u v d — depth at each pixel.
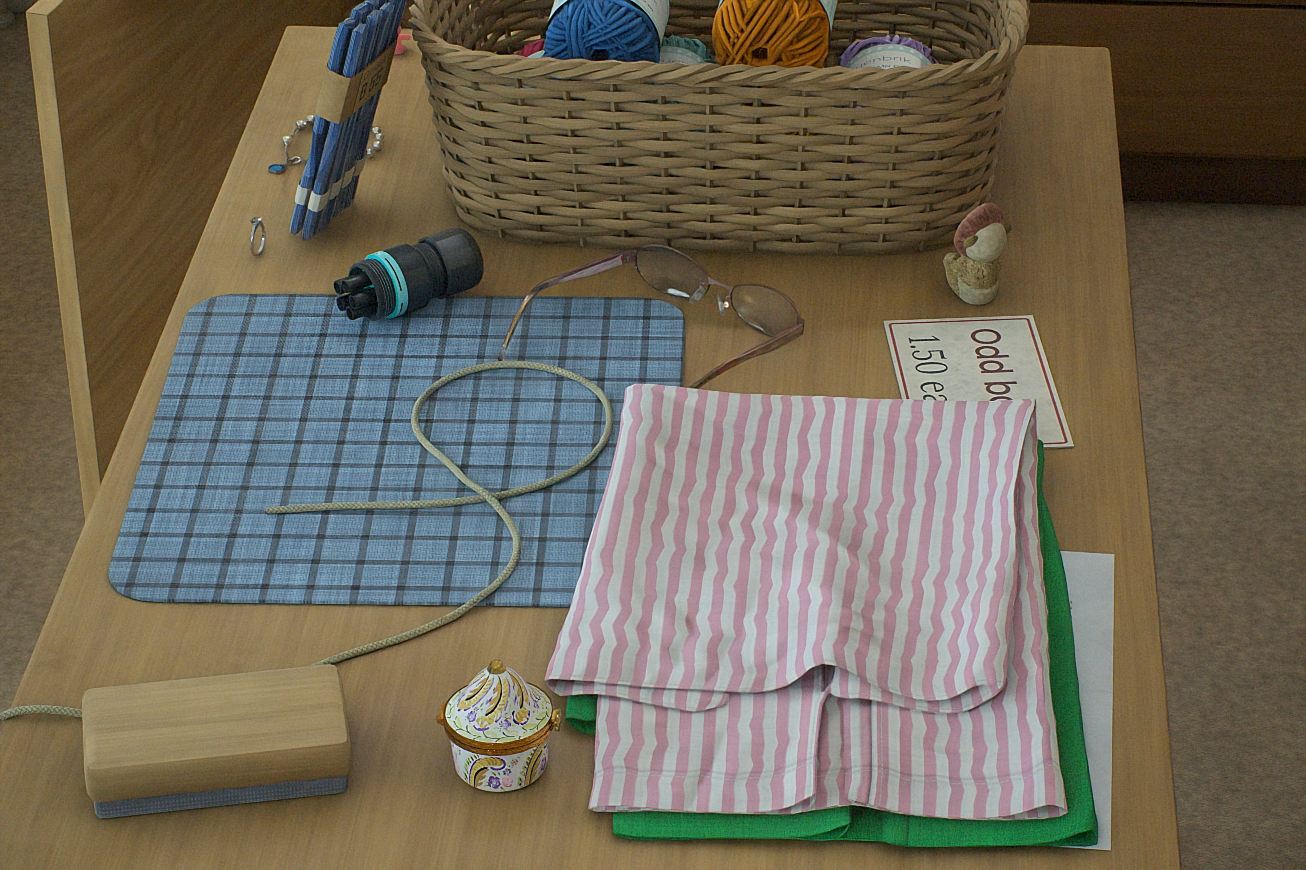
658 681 1.564
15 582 2.979
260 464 1.755
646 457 1.693
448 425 1.787
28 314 3.390
